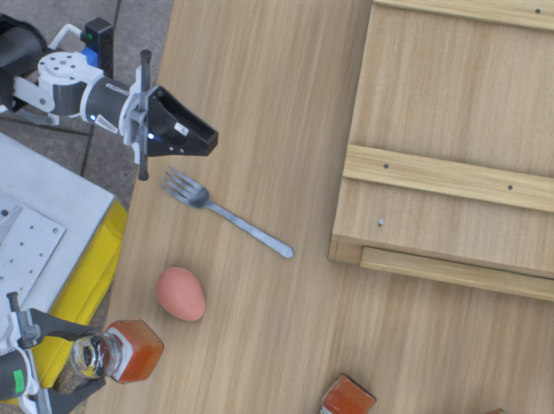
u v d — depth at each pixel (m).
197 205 1.811
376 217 1.578
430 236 1.573
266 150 1.826
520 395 1.767
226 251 1.803
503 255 1.569
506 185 1.571
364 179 1.575
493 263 1.577
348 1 1.861
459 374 1.772
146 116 1.478
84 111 1.498
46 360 2.349
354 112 1.600
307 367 1.775
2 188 2.073
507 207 1.578
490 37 1.614
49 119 1.535
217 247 1.804
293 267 1.798
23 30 1.554
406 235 1.574
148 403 1.769
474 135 1.594
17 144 2.085
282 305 1.790
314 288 1.793
